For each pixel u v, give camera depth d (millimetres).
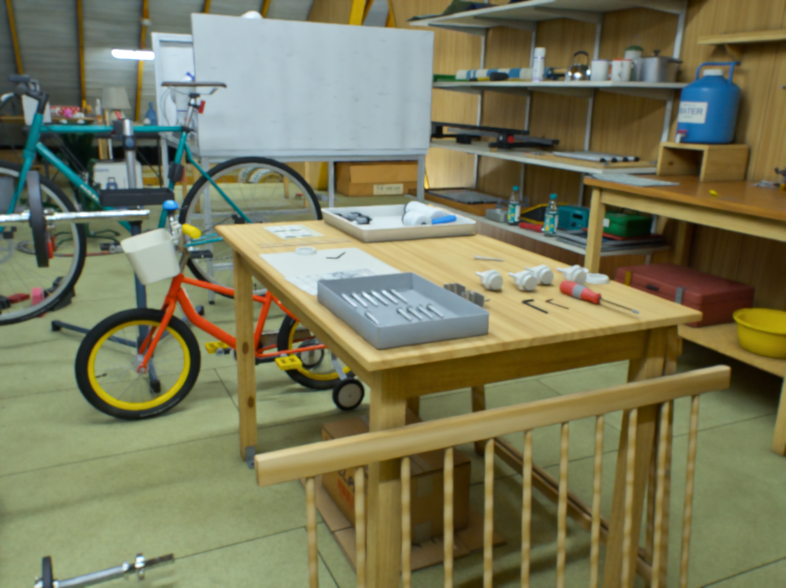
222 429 2410
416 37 3859
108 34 7476
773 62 2904
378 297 1358
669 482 1529
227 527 1879
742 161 3016
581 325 1258
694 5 3224
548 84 3419
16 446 2270
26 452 2235
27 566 1717
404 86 3903
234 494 2030
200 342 3221
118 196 2550
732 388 2884
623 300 1422
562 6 3529
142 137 6084
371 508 1224
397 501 1207
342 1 6951
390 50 3814
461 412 2588
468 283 1516
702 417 2612
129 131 2678
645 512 2004
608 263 3876
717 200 2436
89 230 5119
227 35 3447
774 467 2276
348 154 3877
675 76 3338
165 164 5011
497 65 4658
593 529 1386
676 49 3317
